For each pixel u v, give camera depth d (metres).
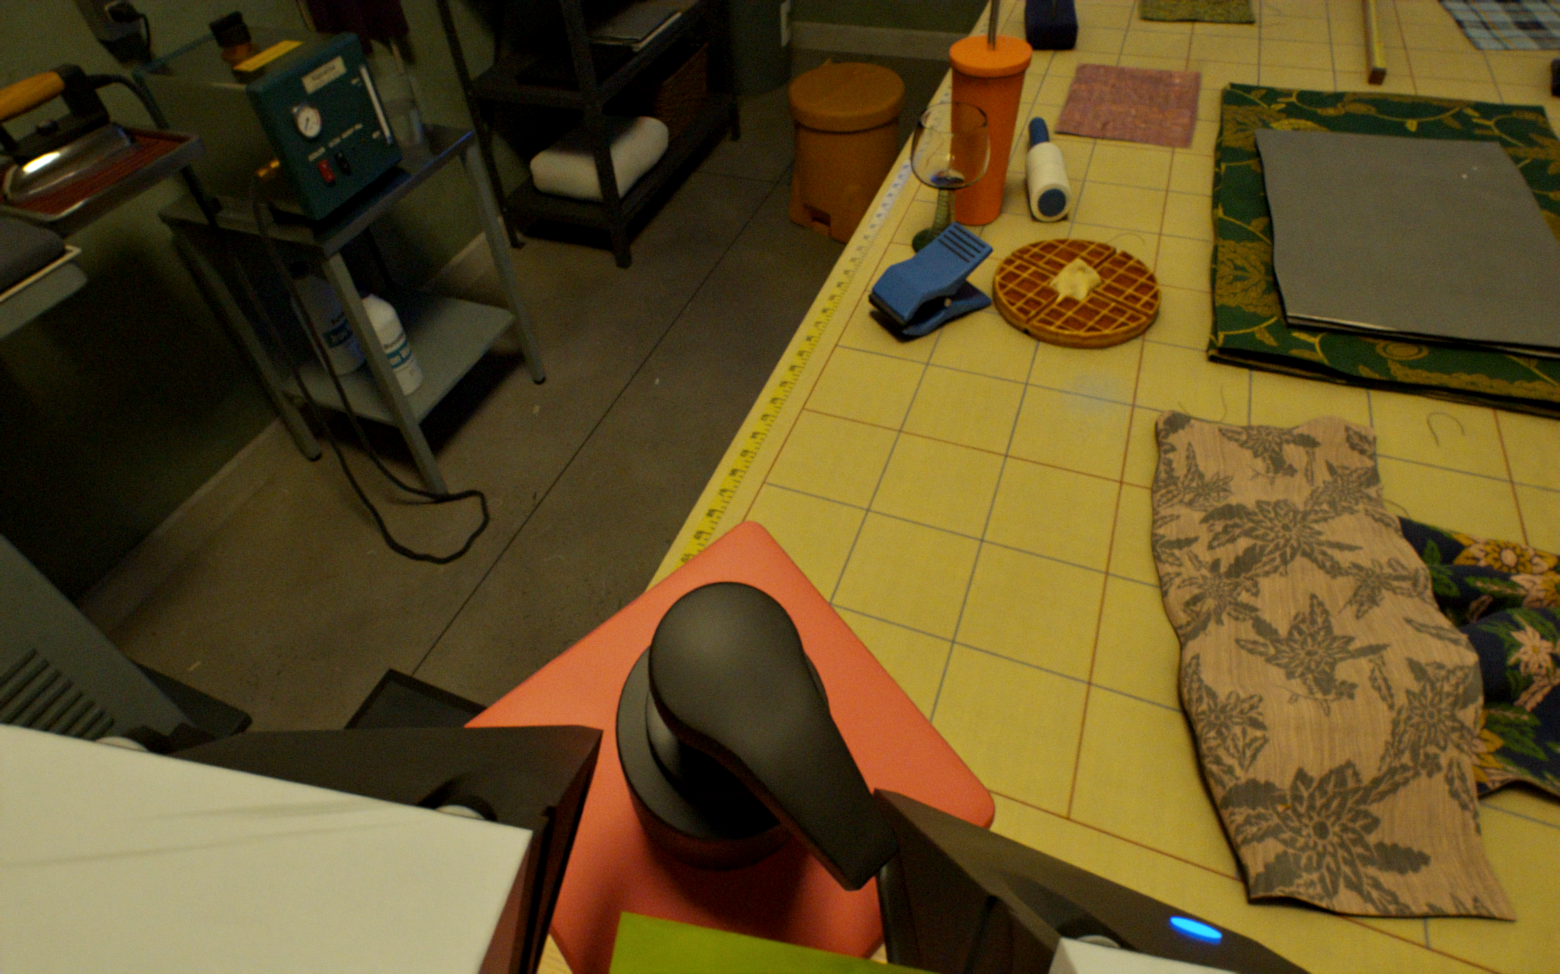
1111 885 0.100
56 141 1.307
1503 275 0.845
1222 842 0.532
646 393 2.271
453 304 2.235
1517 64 1.217
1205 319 0.882
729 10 3.281
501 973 0.064
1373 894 0.503
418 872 0.058
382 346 1.884
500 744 0.102
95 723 1.442
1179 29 1.393
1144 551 0.688
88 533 1.790
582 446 2.150
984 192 1.002
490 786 0.086
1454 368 0.783
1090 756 0.576
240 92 1.477
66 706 1.387
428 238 2.508
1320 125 1.109
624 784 0.149
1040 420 0.799
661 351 2.391
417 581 1.892
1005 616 0.656
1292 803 0.523
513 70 2.533
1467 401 0.770
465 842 0.062
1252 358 0.825
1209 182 1.064
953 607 0.665
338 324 1.985
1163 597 0.651
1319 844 0.517
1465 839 0.517
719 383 2.277
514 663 1.727
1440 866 0.510
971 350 0.877
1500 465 0.720
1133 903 0.094
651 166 2.750
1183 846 0.532
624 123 2.776
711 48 3.441
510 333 2.504
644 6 2.734
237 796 0.061
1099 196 1.061
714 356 2.357
